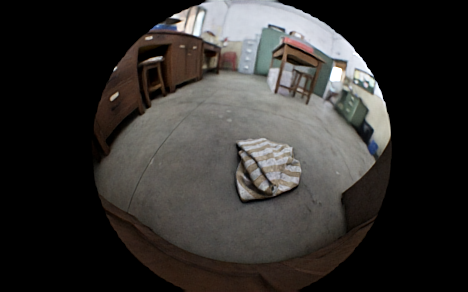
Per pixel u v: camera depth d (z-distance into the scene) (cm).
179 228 18.4
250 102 78.8
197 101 70.9
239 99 80.7
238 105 71.1
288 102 101.1
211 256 14.8
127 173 22.8
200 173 31.7
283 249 17.3
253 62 243.5
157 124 46.6
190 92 88.4
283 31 142.8
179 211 21.8
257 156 32.0
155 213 18.7
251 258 15.6
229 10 95.3
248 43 194.2
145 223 14.8
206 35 134.2
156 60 42.3
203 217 22.4
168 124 47.4
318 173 37.4
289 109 84.2
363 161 53.9
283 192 30.5
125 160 26.0
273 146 43.7
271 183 25.5
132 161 27.3
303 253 15.0
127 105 34.1
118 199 13.6
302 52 68.2
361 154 63.2
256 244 18.8
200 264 7.1
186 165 32.7
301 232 20.6
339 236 15.2
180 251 9.1
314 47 162.0
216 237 19.2
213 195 27.4
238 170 33.3
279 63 238.2
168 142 38.5
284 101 100.2
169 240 14.7
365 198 13.0
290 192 30.7
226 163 35.9
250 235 20.6
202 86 107.3
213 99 75.5
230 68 311.3
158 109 60.0
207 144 40.9
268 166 29.3
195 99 73.9
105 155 20.3
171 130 44.2
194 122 50.5
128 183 20.5
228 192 28.8
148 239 6.6
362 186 17.0
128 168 24.4
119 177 19.6
